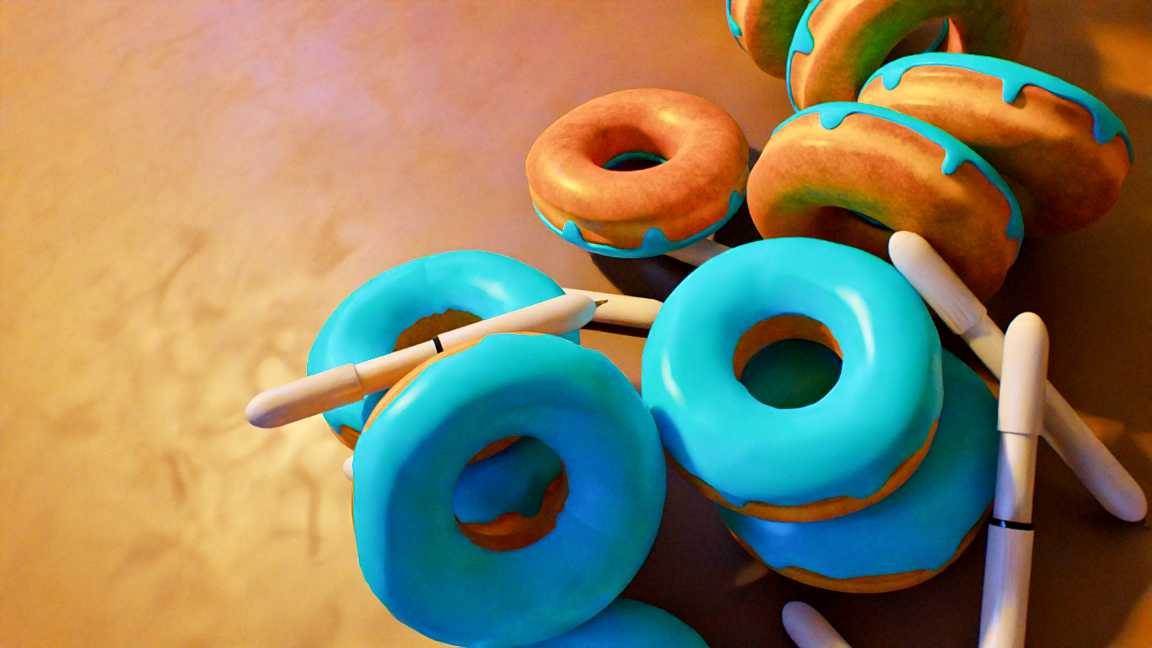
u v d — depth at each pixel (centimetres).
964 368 33.2
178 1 67.6
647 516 30.1
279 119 56.9
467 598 29.3
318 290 48.4
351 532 40.2
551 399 29.0
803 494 28.8
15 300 54.8
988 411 32.1
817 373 34.2
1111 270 36.8
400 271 37.4
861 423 28.7
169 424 46.4
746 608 33.9
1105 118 31.0
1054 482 33.2
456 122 52.2
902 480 29.9
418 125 53.0
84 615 41.8
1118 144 31.8
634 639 30.7
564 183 40.1
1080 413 34.2
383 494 28.3
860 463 28.5
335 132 54.8
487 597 29.4
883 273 31.5
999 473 30.1
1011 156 31.5
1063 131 30.8
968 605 31.8
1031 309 36.9
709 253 41.1
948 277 30.9
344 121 55.1
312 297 48.2
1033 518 32.7
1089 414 34.1
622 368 40.7
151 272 52.8
